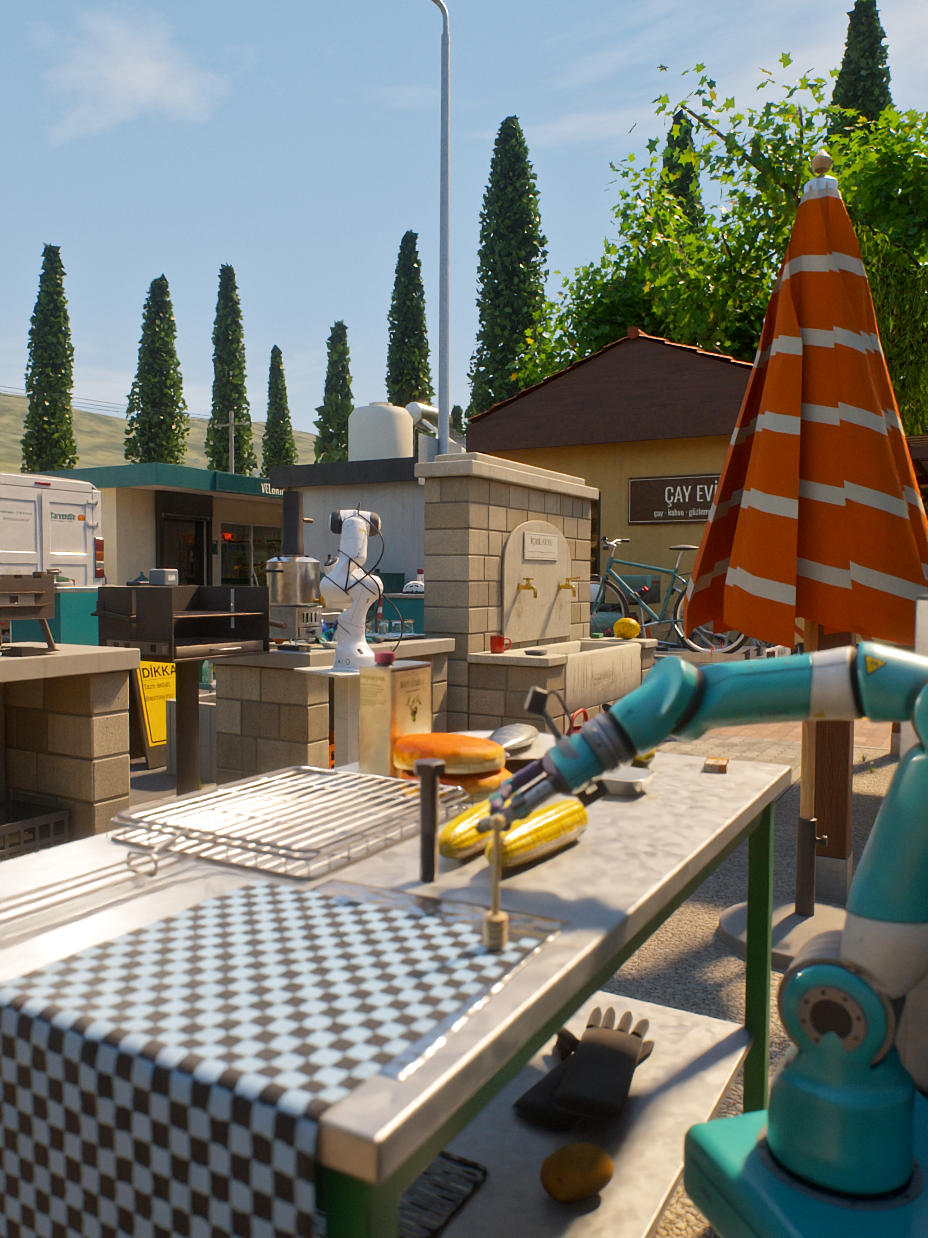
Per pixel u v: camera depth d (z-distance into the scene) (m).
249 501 18.888
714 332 16.574
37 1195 0.655
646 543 10.965
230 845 0.991
